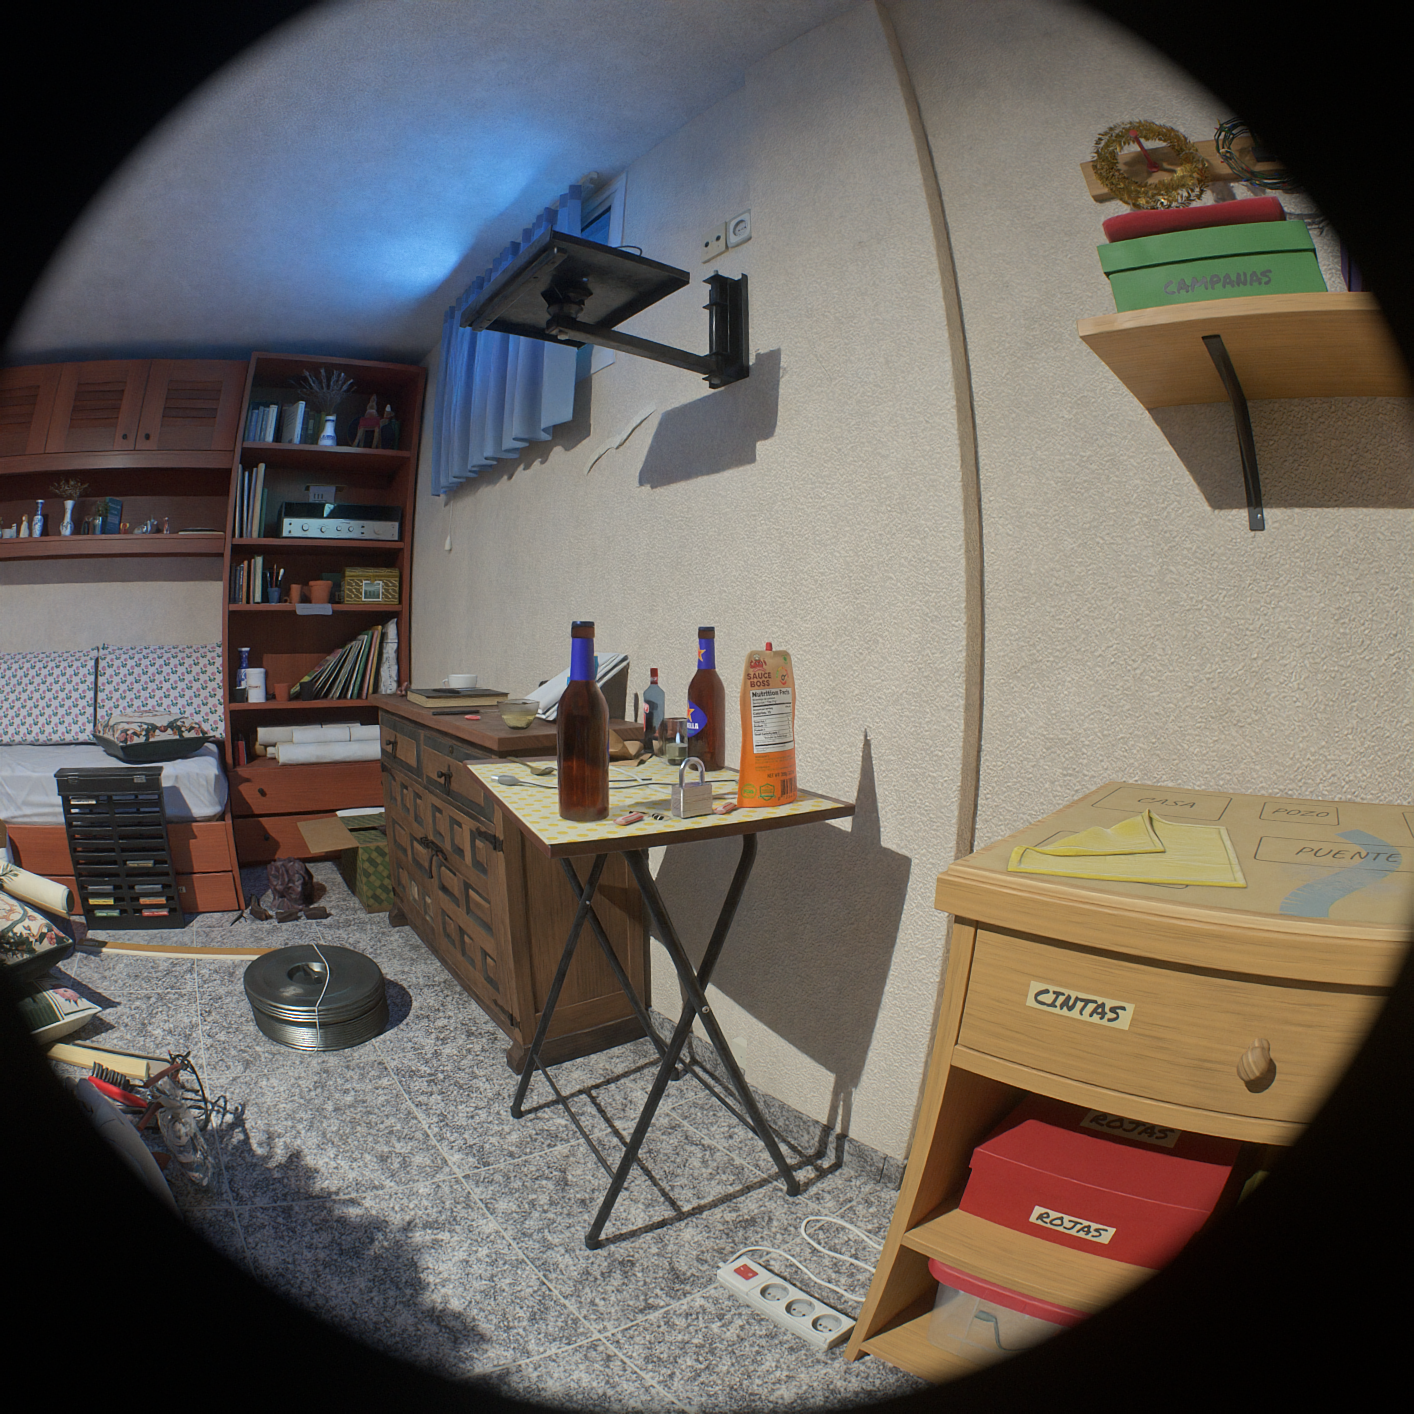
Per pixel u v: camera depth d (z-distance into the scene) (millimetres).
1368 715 485
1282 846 408
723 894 1353
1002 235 831
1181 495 683
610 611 1648
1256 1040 283
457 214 1779
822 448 1083
